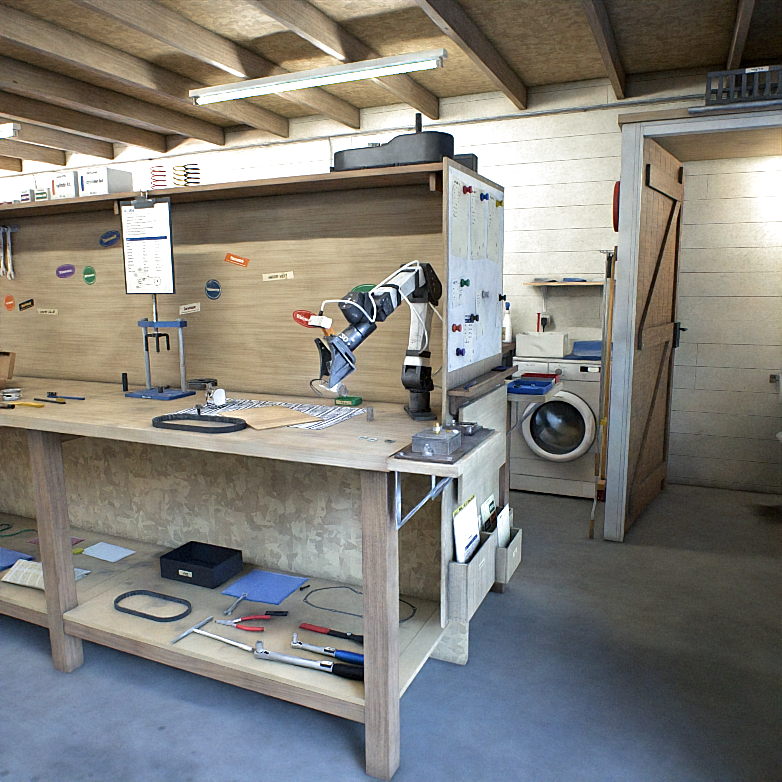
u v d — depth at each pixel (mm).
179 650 1945
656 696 2037
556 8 2985
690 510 3719
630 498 3368
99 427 1879
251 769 1744
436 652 2262
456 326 1807
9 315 2897
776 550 3141
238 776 1718
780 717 1921
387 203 2077
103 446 2777
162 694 2072
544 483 4013
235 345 2408
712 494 3995
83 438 2821
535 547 3224
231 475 2512
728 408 4014
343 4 2930
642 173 3051
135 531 2778
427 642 1967
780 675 2131
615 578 2871
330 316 2226
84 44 3246
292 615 2137
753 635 2381
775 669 2165
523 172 4298
